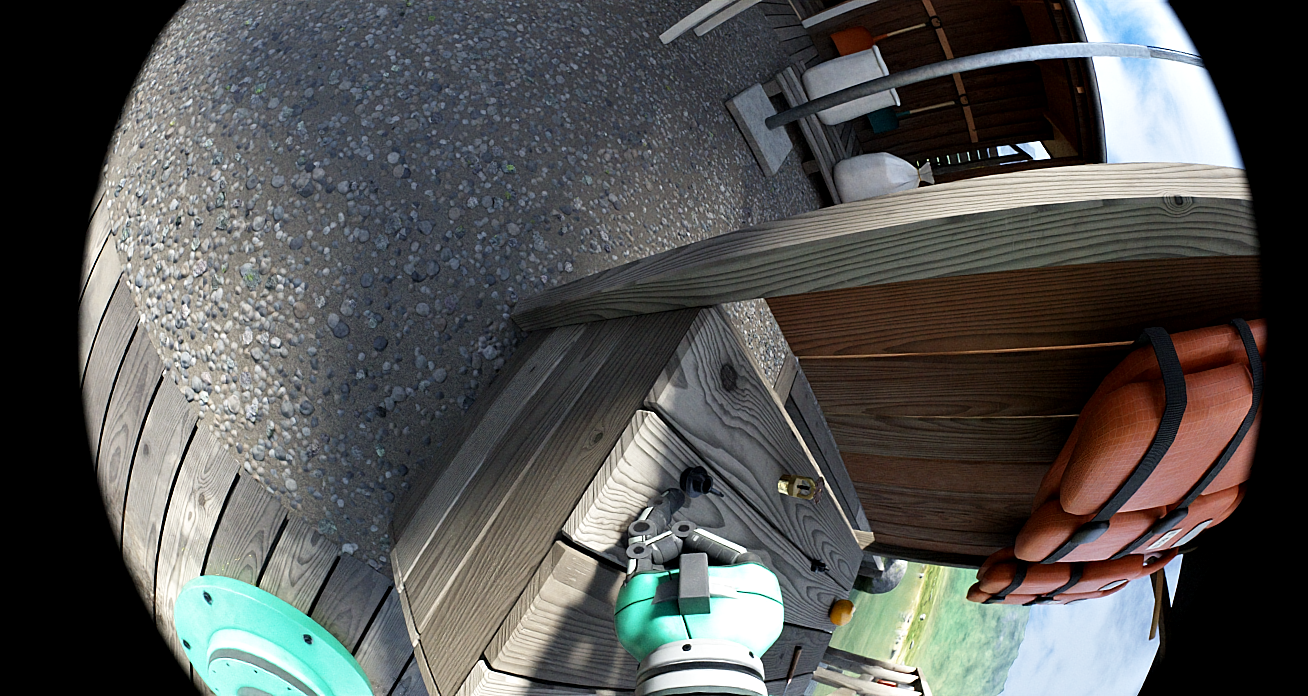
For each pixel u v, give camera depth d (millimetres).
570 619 211
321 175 412
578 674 205
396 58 481
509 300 711
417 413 557
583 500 251
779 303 361
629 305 447
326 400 430
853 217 247
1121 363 114
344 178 449
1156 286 96
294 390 384
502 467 369
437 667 176
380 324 517
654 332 400
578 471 292
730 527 356
